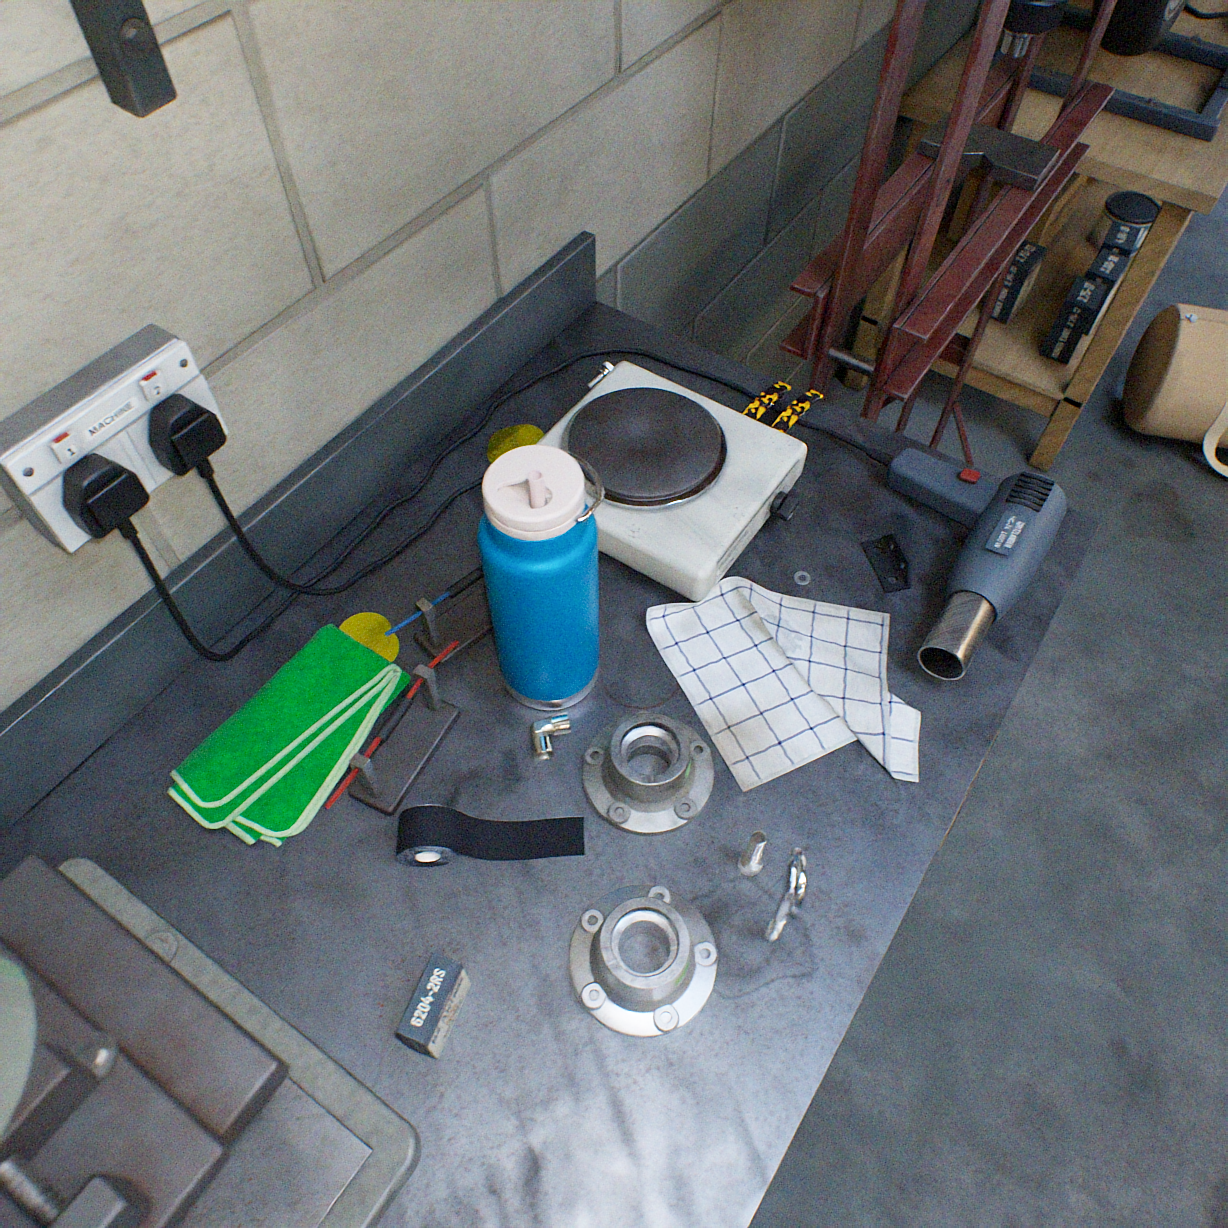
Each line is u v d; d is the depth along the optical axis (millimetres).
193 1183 389
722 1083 661
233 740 789
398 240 852
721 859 754
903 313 1120
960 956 1594
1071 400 2073
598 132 1029
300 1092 626
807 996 695
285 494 851
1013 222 1232
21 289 587
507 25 836
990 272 1317
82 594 737
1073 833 1723
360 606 891
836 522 958
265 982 696
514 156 934
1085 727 1849
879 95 956
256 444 820
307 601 894
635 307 1301
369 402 921
